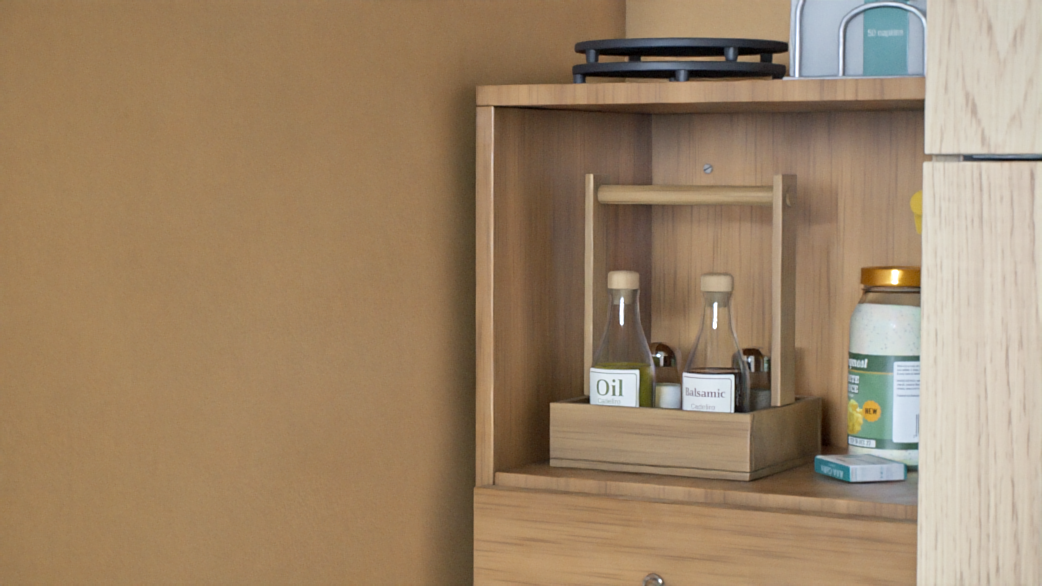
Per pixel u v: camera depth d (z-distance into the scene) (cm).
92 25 133.7
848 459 168.9
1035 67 118.6
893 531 153.4
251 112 148.2
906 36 160.4
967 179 120.8
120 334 137.0
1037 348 119.4
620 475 169.6
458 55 171.7
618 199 177.8
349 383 159.8
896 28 160.6
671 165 193.6
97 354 135.1
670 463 169.3
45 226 130.6
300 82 153.1
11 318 128.3
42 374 130.8
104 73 134.8
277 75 150.7
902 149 183.1
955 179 121.1
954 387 121.8
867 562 154.5
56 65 131.0
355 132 159.3
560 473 170.7
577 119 181.8
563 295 180.7
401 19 164.3
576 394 183.3
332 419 158.0
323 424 157.0
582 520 165.4
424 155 167.8
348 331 159.4
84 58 133.2
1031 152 119.0
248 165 148.1
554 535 166.7
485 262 170.6
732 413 166.7
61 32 131.3
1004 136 119.6
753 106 170.6
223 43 145.2
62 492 132.8
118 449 137.2
